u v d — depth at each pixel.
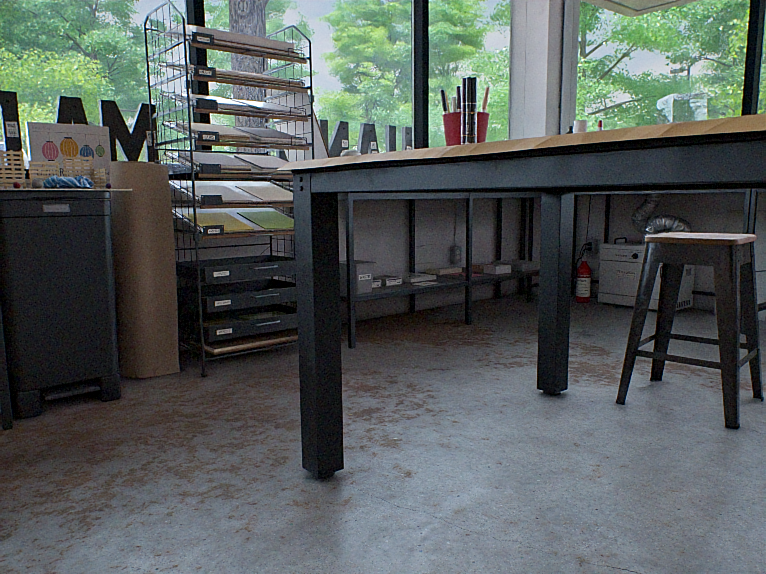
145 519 1.547
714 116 26.241
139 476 1.788
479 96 22.090
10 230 2.164
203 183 3.067
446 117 1.642
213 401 2.443
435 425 2.159
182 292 2.970
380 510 1.577
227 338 2.835
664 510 1.564
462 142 1.367
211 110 2.681
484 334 3.579
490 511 1.566
